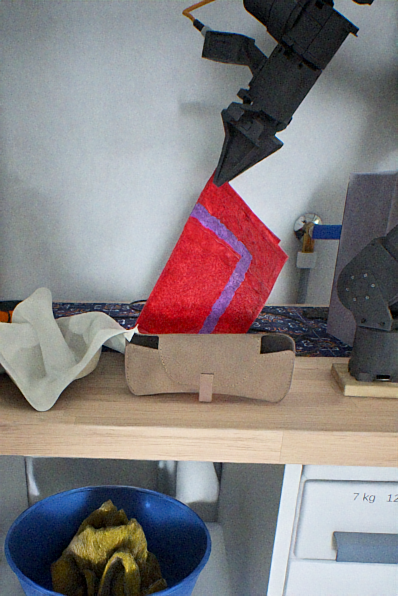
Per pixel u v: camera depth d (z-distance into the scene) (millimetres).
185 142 1038
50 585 1040
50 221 1111
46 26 978
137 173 1065
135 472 1332
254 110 633
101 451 598
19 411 618
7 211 1108
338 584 704
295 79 619
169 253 1121
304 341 862
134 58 989
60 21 973
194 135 1032
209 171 1055
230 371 615
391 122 1004
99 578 965
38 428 591
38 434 594
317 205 1068
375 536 658
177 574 1069
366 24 948
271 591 709
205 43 654
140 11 960
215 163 1049
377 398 655
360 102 994
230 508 1088
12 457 1171
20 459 1240
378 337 641
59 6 964
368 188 766
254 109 637
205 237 763
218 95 1004
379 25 947
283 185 1057
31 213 1107
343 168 1039
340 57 969
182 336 619
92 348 614
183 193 1074
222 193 725
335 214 1072
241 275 775
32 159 1066
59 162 1066
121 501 1130
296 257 1109
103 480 1347
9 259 1146
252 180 1057
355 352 670
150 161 1055
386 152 1024
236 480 1019
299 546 680
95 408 626
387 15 941
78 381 704
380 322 626
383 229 735
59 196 1090
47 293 765
